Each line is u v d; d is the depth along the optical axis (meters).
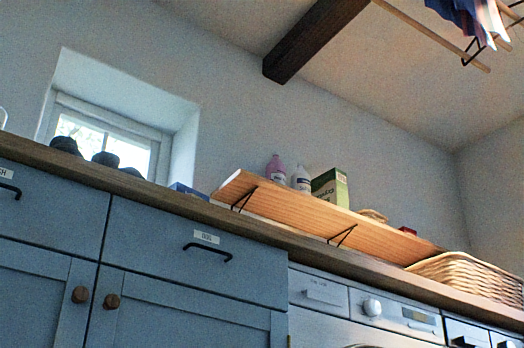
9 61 1.895
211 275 1.244
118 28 2.235
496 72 2.665
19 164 1.105
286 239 1.372
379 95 2.851
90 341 1.035
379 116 2.997
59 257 1.070
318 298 1.391
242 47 2.611
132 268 1.145
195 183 2.117
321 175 2.340
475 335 1.718
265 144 2.422
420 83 2.759
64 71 2.170
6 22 1.955
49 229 1.083
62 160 1.125
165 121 2.413
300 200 2.100
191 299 1.190
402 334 1.548
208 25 2.505
